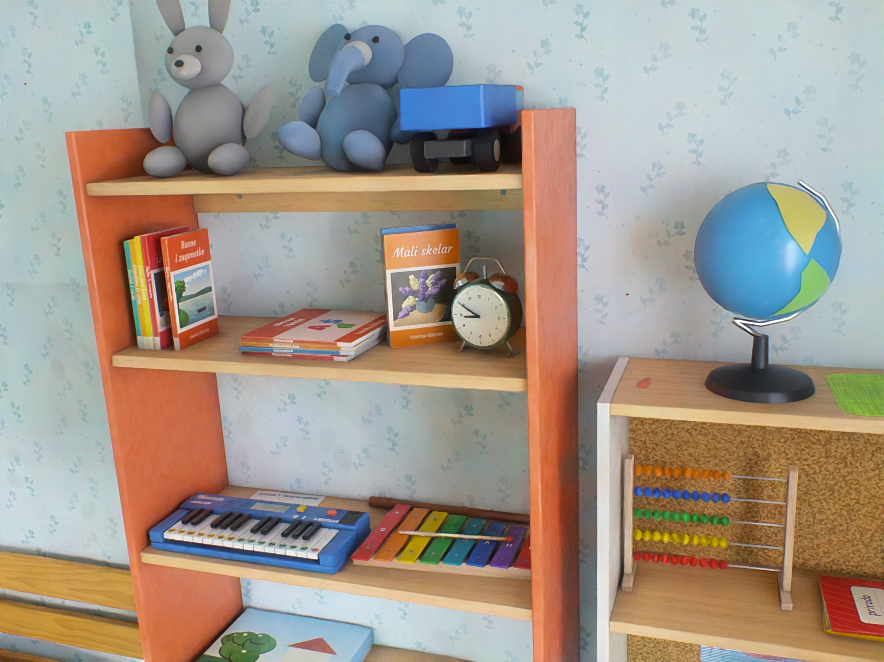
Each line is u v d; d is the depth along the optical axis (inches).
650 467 52.33
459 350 52.24
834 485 52.72
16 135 67.71
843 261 50.48
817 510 53.44
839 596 50.48
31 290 71.17
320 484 66.60
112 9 62.11
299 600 70.15
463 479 62.39
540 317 45.68
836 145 49.08
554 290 48.89
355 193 58.92
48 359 72.46
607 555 49.14
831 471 52.57
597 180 53.93
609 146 53.18
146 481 59.47
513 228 56.48
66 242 68.75
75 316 70.35
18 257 70.74
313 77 54.68
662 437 55.51
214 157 51.88
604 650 50.74
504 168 48.31
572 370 55.30
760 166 50.66
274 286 63.50
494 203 55.90
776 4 48.28
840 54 47.88
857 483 52.25
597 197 54.20
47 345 72.11
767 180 50.72
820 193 45.73
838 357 51.91
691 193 52.30
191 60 52.31
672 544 57.13
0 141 68.37
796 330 52.31
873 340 51.03
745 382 46.84
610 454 47.99
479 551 54.73
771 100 49.59
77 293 69.68
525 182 43.49
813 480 53.06
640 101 51.93
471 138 46.77
